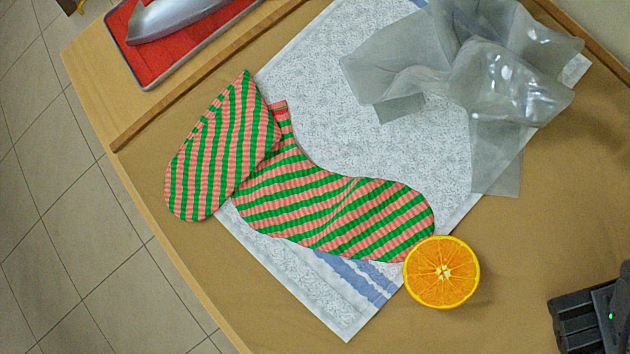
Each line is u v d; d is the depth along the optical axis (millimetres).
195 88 660
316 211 580
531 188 598
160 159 610
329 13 683
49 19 1666
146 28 659
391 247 565
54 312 1248
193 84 656
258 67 658
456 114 629
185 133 623
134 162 608
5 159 1444
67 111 1521
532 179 603
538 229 580
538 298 550
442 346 531
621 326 419
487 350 528
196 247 569
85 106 650
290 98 637
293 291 549
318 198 586
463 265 535
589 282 555
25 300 1249
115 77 667
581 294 512
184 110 635
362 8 685
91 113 646
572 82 645
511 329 537
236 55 678
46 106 1527
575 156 613
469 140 617
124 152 613
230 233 577
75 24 1652
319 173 597
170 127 626
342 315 540
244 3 702
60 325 1232
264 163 600
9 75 1576
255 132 596
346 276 557
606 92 644
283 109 627
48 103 1531
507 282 558
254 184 590
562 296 512
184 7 662
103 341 1232
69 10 1648
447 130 622
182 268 570
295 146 600
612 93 643
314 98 637
